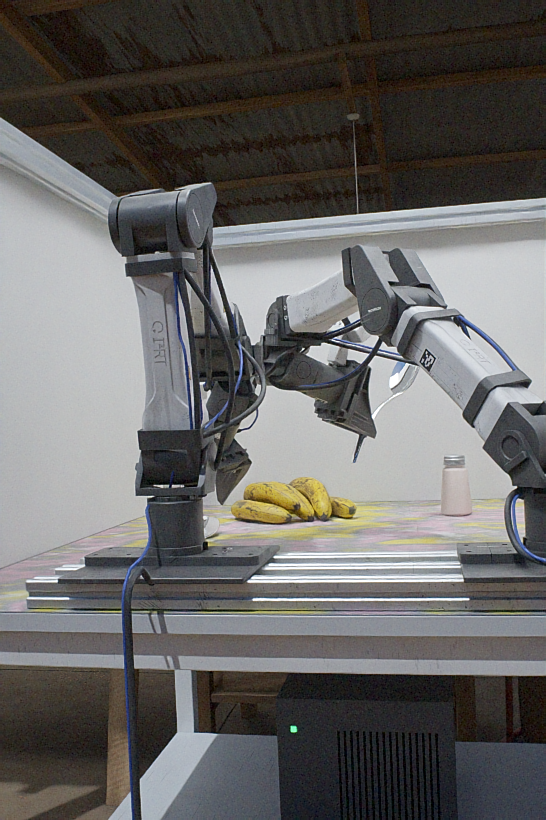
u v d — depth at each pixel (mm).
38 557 1181
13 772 2112
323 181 5756
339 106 4588
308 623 772
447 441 1701
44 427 1248
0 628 837
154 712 2523
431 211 1667
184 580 793
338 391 1245
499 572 750
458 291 1696
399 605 766
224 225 6663
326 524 1407
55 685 2825
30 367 1212
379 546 1149
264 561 882
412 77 4246
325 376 1230
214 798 1446
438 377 925
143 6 3525
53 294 1298
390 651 766
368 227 1693
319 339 1232
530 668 740
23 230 1208
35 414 1221
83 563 976
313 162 5372
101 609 830
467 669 752
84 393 1400
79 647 830
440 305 981
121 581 806
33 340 1225
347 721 1236
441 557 891
